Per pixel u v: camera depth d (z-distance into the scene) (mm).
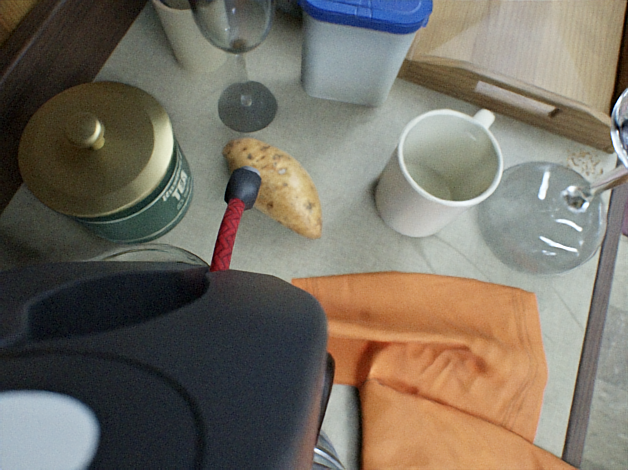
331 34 340
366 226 395
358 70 379
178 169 333
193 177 397
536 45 463
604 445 1200
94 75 416
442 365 360
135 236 351
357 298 372
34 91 353
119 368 52
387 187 351
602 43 471
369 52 354
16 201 378
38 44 338
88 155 296
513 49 459
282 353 60
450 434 324
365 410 327
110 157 298
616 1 492
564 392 363
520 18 473
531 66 454
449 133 351
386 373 349
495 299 381
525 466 334
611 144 426
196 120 415
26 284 75
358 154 417
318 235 366
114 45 427
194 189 393
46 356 52
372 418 323
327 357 251
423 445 319
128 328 62
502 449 336
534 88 402
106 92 314
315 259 382
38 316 70
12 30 340
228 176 400
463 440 326
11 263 361
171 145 308
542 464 331
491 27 466
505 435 339
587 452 1191
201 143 408
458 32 461
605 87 453
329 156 414
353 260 384
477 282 384
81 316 83
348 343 360
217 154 406
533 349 366
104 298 89
